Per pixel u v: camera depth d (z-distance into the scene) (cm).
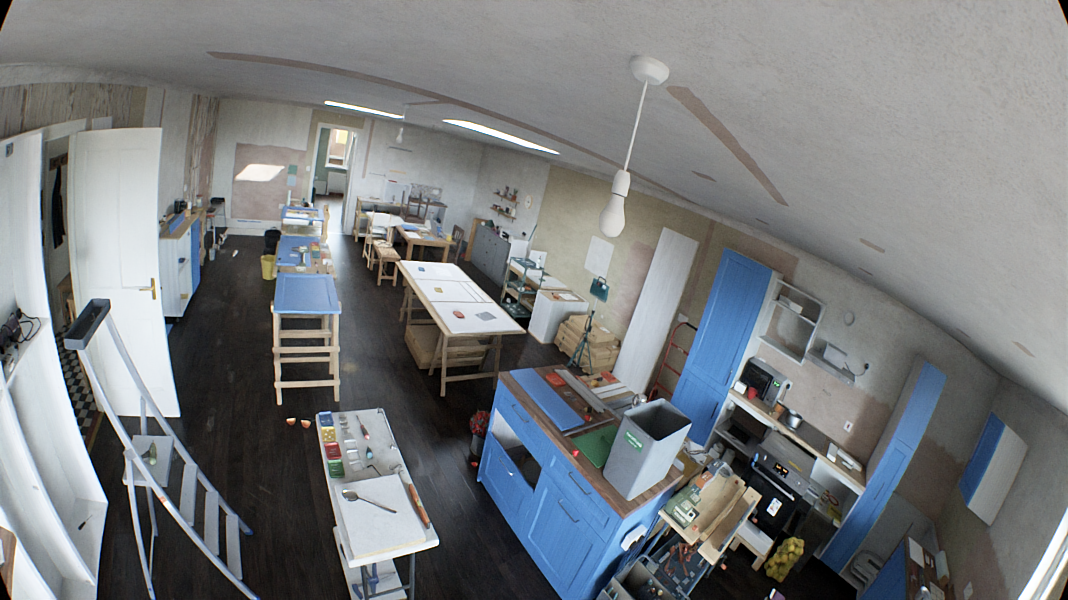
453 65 118.4
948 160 26.3
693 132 105.1
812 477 299.6
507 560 217.5
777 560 227.1
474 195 896.3
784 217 182.9
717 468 209.8
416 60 120.3
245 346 303.7
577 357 513.6
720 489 210.3
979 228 30.2
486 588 193.7
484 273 772.1
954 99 16.6
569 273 624.9
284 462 215.9
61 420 59.7
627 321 526.4
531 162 713.0
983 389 140.8
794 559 215.5
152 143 127.9
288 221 446.6
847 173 63.0
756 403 323.2
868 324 264.1
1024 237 16.2
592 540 177.4
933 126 24.1
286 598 134.8
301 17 74.3
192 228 300.1
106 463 108.6
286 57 134.3
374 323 446.2
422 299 375.9
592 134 195.2
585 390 258.5
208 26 70.3
